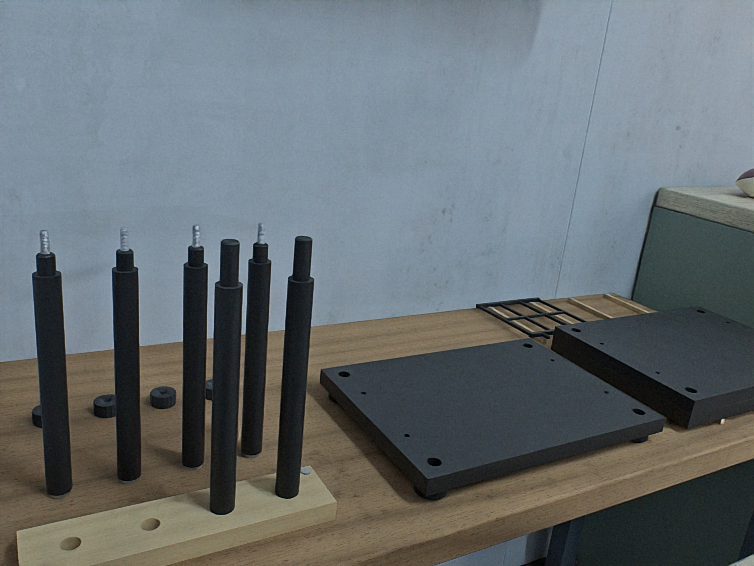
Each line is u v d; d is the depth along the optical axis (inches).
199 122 27.98
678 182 44.20
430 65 32.41
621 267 44.18
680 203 41.74
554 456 23.11
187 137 27.94
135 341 19.14
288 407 18.64
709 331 34.26
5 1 23.43
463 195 35.92
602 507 23.44
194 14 26.54
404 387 25.99
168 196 28.35
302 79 29.54
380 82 31.41
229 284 16.62
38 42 24.30
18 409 23.87
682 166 43.88
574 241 41.22
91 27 24.96
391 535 19.45
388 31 30.78
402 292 36.04
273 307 32.51
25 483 20.06
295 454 19.18
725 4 40.94
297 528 19.27
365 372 26.91
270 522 18.72
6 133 24.73
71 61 25.00
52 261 17.46
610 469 23.91
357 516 20.11
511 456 22.05
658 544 45.03
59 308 17.86
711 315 36.77
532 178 37.91
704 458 25.82
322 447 23.45
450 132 34.22
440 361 28.61
